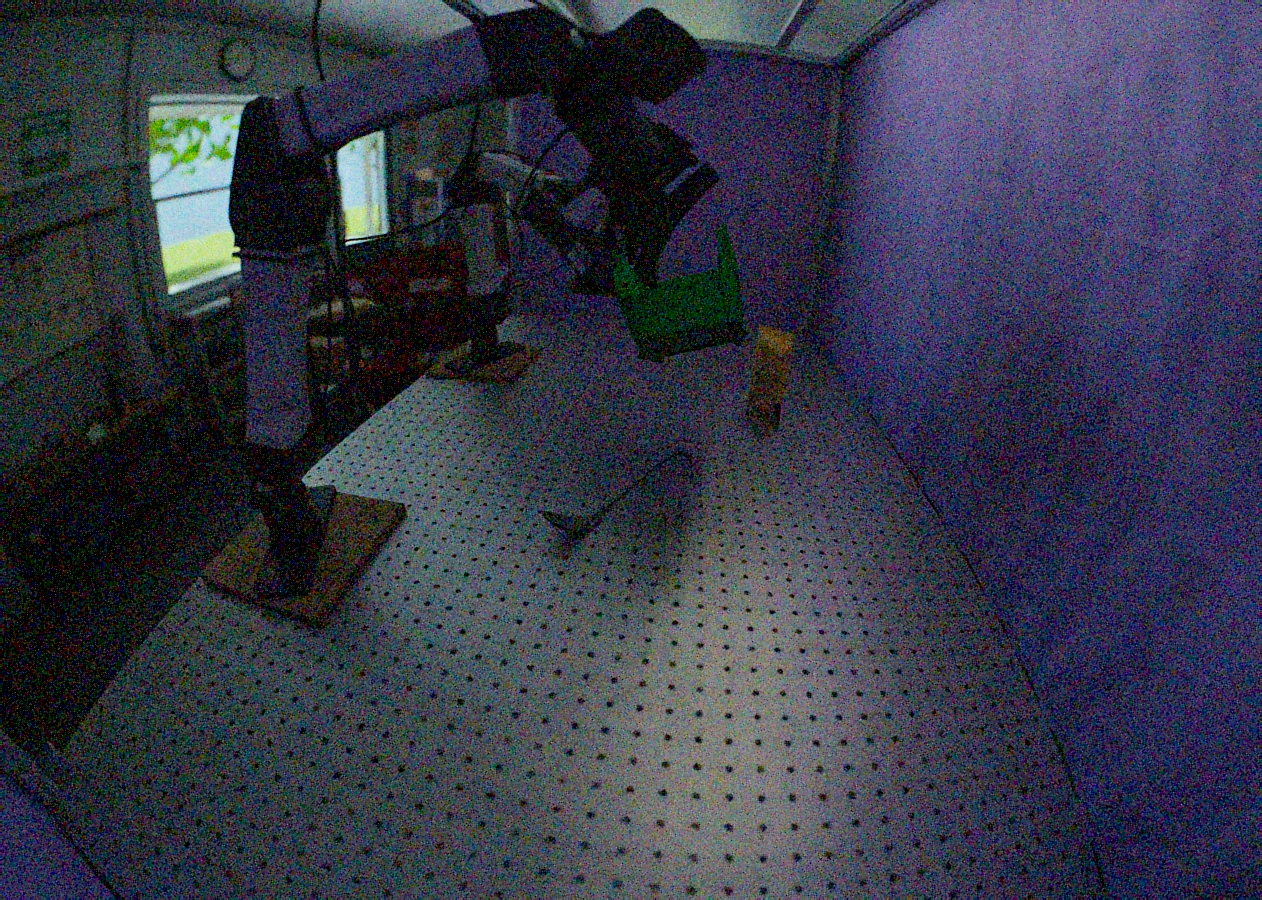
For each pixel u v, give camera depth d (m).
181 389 1.722
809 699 0.367
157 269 1.670
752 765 0.314
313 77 2.374
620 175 0.373
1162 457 0.229
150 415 1.562
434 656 0.389
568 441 0.750
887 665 0.393
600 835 0.264
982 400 0.525
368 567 0.477
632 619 0.448
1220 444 0.165
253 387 0.364
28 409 0.986
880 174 0.840
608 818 0.276
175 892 0.130
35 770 0.113
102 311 1.371
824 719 0.348
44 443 1.097
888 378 0.836
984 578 0.477
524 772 0.303
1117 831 0.159
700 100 1.121
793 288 1.365
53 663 0.758
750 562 0.526
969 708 0.337
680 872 0.240
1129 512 0.263
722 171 1.218
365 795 0.263
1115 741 0.211
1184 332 0.199
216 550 1.494
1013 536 0.432
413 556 0.501
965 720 0.327
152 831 0.162
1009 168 0.421
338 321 1.882
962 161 0.531
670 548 0.543
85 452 1.163
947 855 0.221
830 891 0.217
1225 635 0.133
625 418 0.831
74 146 0.875
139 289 1.588
